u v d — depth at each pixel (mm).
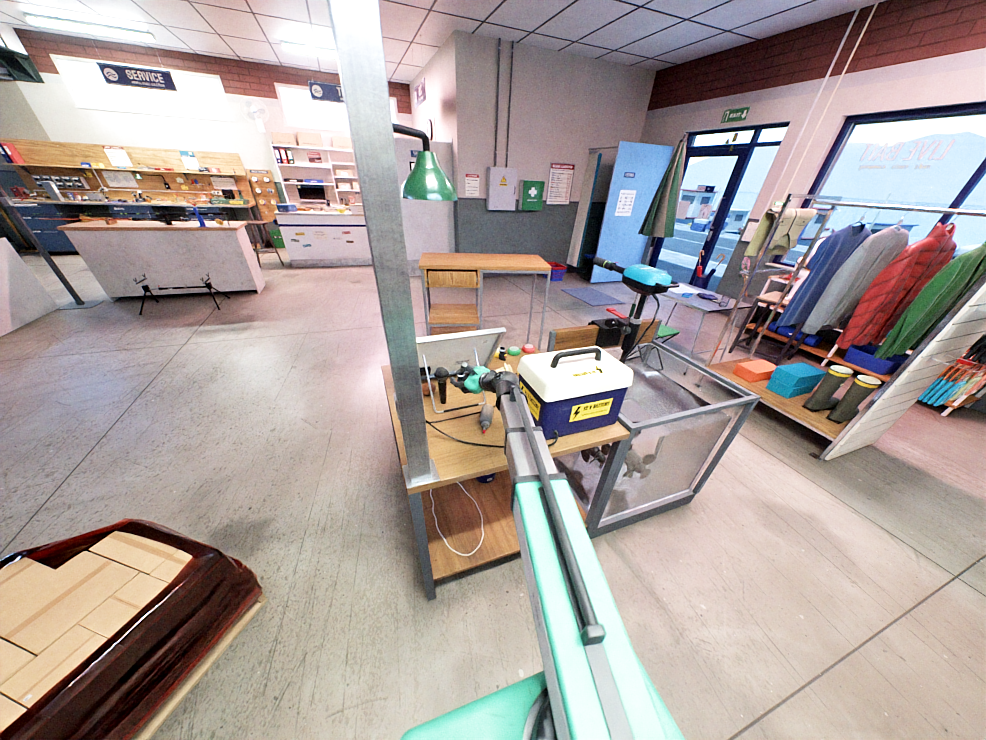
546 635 401
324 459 2054
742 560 1623
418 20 3854
